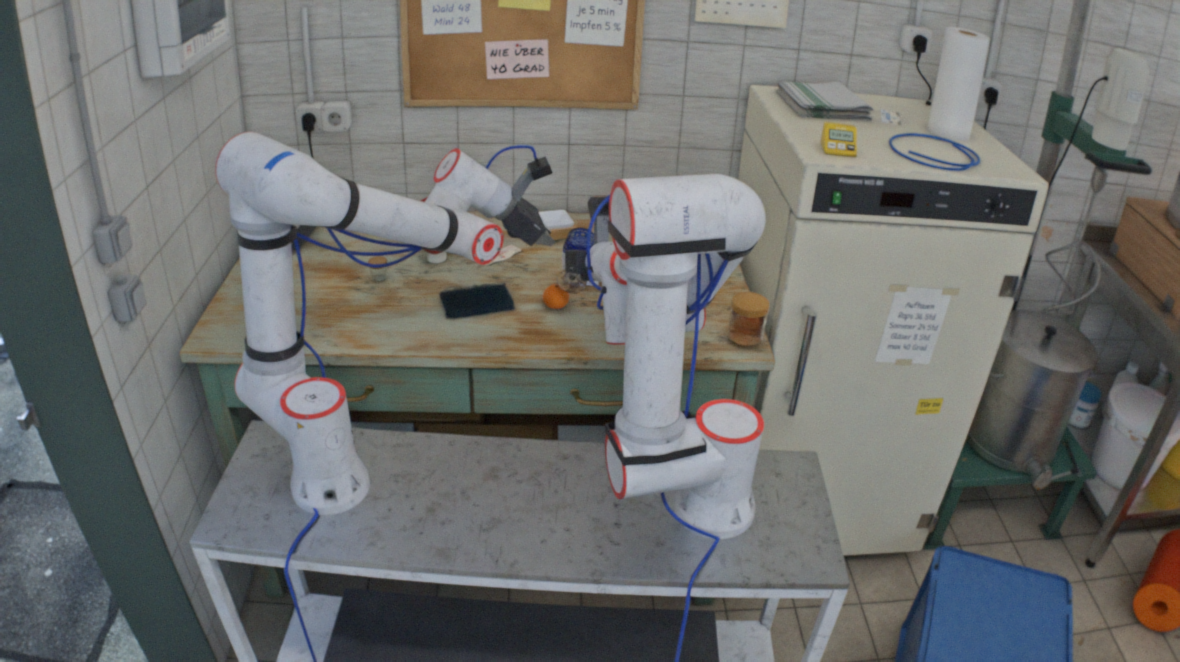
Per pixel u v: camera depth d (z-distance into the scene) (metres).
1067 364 2.114
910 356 1.948
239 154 1.255
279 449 1.595
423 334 1.799
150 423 1.633
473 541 1.429
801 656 2.117
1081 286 2.474
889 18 2.059
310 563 1.385
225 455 1.896
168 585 1.744
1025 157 2.290
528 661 1.722
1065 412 2.189
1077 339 2.225
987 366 1.978
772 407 2.016
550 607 1.849
